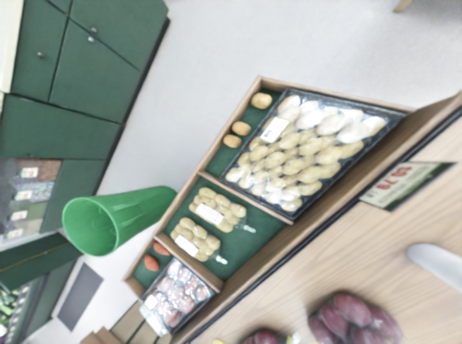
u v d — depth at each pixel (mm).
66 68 1034
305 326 423
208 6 1286
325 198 448
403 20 929
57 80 1038
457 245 302
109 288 2276
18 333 2381
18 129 1045
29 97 999
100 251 1034
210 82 1367
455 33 870
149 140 1672
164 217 720
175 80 1476
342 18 1019
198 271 671
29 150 1167
